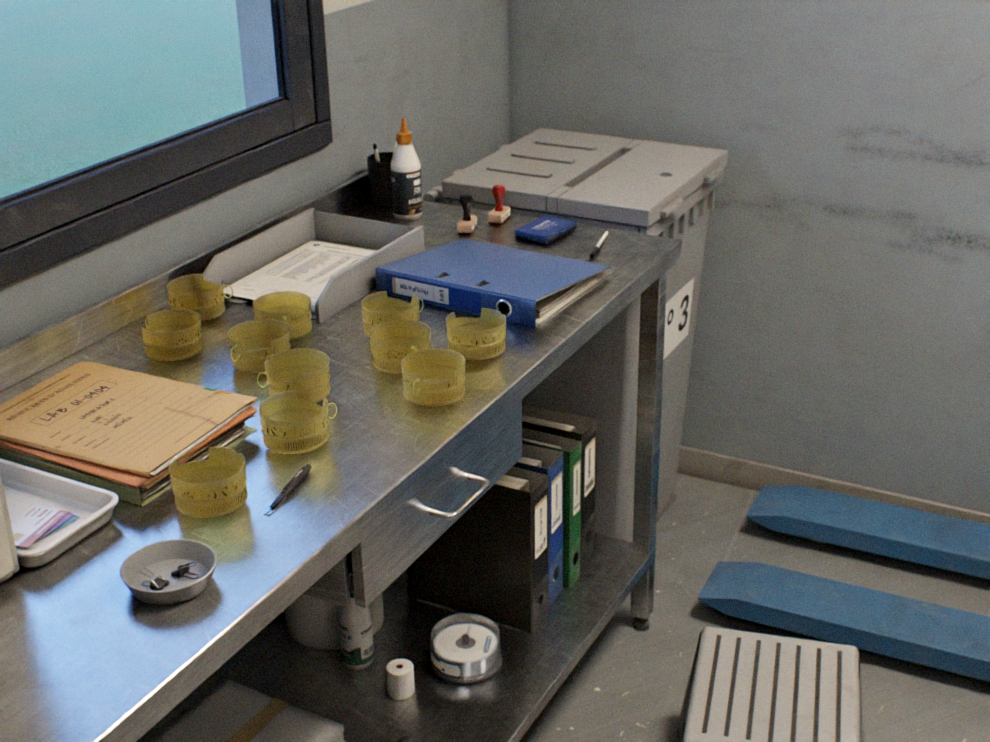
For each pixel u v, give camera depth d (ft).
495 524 8.248
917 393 10.319
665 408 10.328
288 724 7.536
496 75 10.750
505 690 7.969
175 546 5.137
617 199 8.973
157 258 7.535
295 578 5.086
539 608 8.485
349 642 8.073
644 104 10.465
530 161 9.835
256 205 8.256
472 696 7.924
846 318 10.357
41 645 4.679
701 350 11.078
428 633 8.496
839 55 9.599
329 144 8.836
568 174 9.518
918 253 9.887
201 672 4.654
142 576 5.037
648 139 10.565
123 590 4.978
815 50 9.667
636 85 10.435
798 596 9.437
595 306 7.420
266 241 8.039
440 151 10.172
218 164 7.793
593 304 7.447
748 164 10.249
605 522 10.151
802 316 10.527
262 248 8.017
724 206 10.479
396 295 7.567
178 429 5.835
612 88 10.542
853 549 10.477
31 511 5.455
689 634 9.514
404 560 5.914
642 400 8.777
